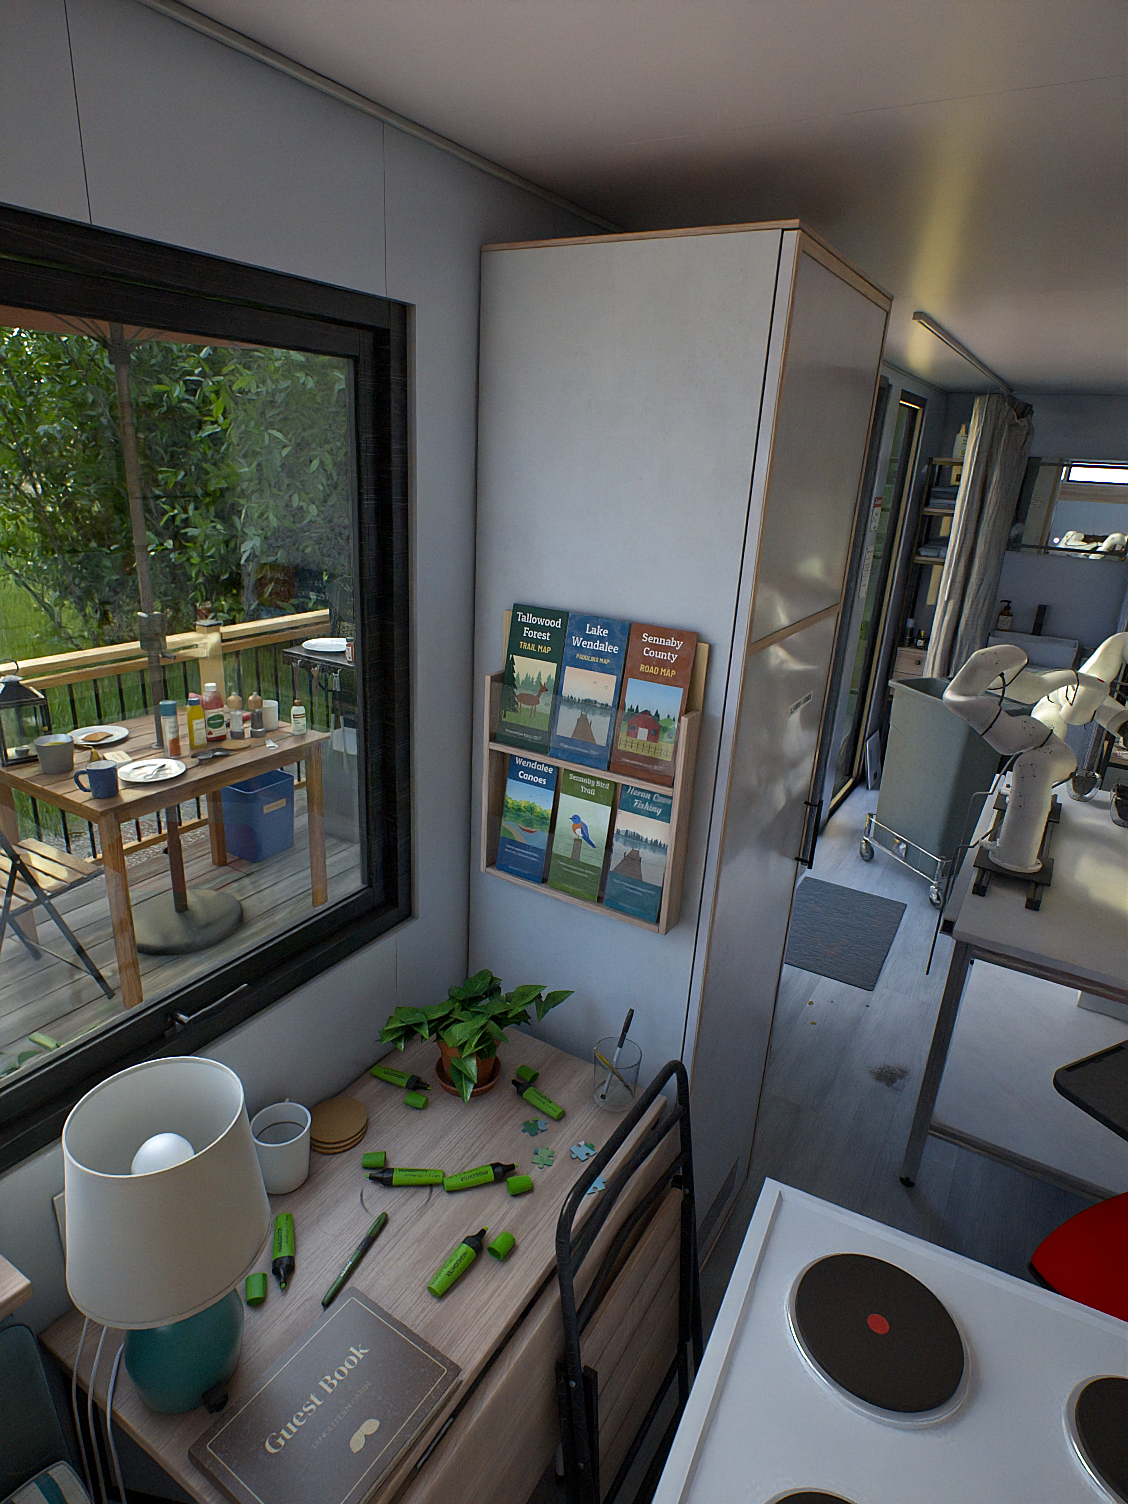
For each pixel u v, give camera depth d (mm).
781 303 1075
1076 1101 1540
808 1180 2251
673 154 1167
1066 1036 2508
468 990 1494
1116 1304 1414
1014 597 4918
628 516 1257
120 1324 834
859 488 1571
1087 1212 1624
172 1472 906
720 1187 1886
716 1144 1760
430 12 816
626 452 1232
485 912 1622
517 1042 1566
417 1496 910
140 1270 821
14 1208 965
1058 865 2350
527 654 1387
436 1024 1409
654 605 1273
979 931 1993
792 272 1060
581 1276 1191
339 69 954
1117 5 741
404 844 1458
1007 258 1643
